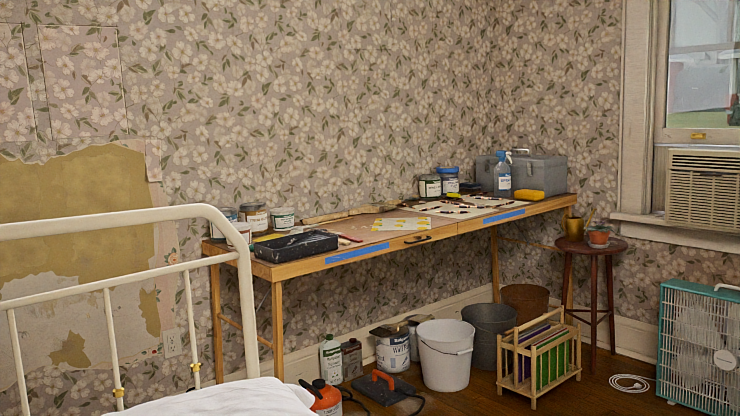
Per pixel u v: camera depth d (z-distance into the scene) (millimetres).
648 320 2894
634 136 2795
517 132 3335
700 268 2667
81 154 2102
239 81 2449
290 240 2174
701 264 2661
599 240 2724
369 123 2901
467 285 3490
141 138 2226
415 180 3135
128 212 1230
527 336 2628
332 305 2877
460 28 3225
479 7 3301
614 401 2550
